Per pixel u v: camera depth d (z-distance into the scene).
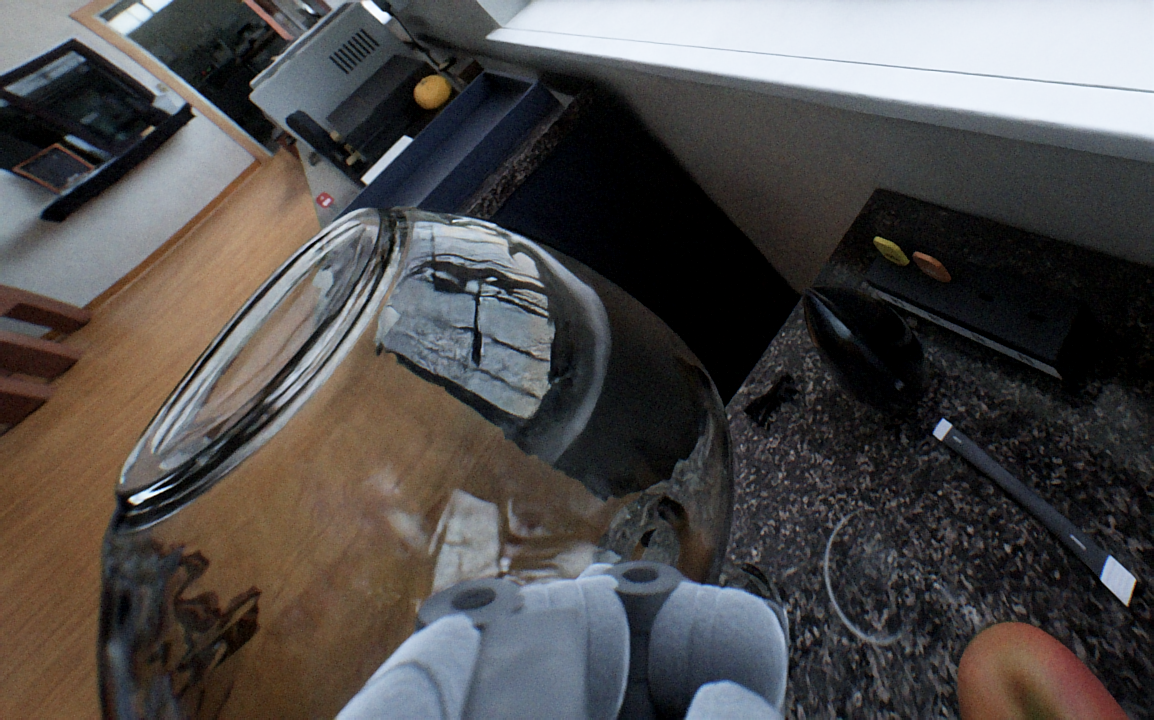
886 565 0.400
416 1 1.603
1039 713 0.293
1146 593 0.342
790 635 0.405
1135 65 0.347
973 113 0.393
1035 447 0.399
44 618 2.712
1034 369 0.428
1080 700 0.292
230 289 4.485
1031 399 0.420
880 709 0.366
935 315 0.477
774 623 0.161
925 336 0.495
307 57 1.655
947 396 0.453
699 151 0.957
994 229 0.527
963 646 0.361
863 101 0.467
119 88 6.485
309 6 4.602
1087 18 0.392
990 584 0.369
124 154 6.232
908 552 0.398
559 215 0.957
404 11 1.864
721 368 1.123
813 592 0.412
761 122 0.712
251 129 9.744
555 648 0.091
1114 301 0.433
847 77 0.486
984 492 0.398
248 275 4.477
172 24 10.557
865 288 0.558
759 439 0.512
